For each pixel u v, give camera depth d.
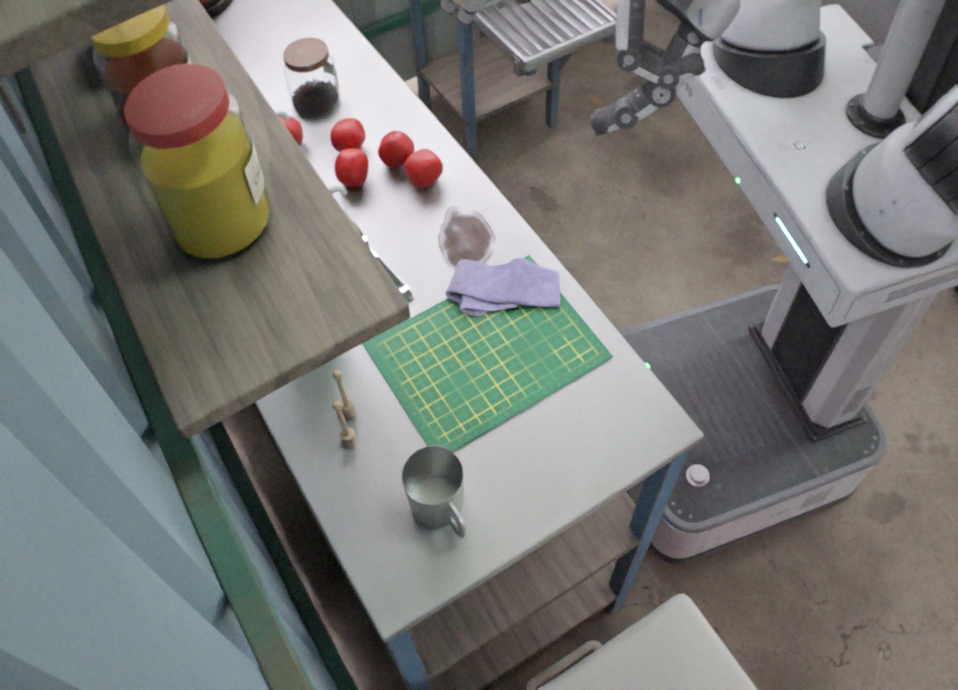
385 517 1.109
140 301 0.737
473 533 1.092
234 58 0.912
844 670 1.715
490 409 1.184
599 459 1.139
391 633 1.028
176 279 0.748
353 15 2.394
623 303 2.250
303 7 1.711
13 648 0.218
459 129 2.630
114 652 0.309
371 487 1.133
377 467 1.148
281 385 0.701
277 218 0.780
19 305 0.452
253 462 2.050
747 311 1.905
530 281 1.282
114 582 0.364
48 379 0.438
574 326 1.251
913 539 1.860
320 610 1.848
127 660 0.320
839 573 1.830
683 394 1.797
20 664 0.219
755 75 1.161
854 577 1.823
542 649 1.782
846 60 1.212
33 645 0.233
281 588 1.393
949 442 1.985
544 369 1.214
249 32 1.675
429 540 1.089
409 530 1.098
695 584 1.839
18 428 0.401
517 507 1.108
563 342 1.237
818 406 1.684
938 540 1.854
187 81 0.663
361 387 1.216
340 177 1.386
